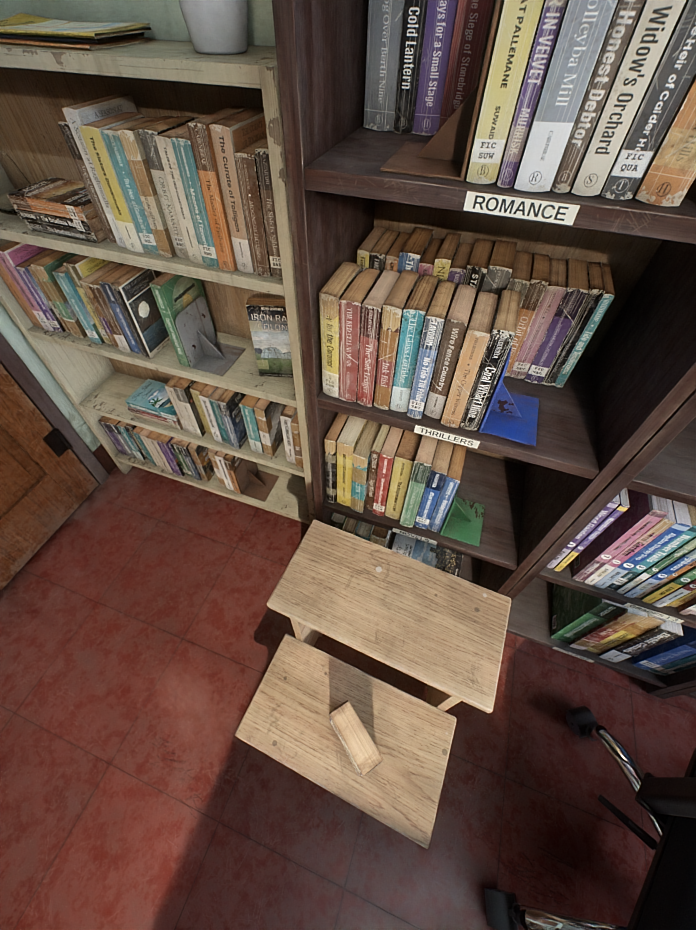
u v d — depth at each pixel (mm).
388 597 705
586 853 856
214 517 1375
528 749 971
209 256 671
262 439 1044
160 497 1426
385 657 643
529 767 949
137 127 581
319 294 526
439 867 841
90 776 931
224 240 638
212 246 656
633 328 587
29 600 1189
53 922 787
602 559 723
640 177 340
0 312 998
